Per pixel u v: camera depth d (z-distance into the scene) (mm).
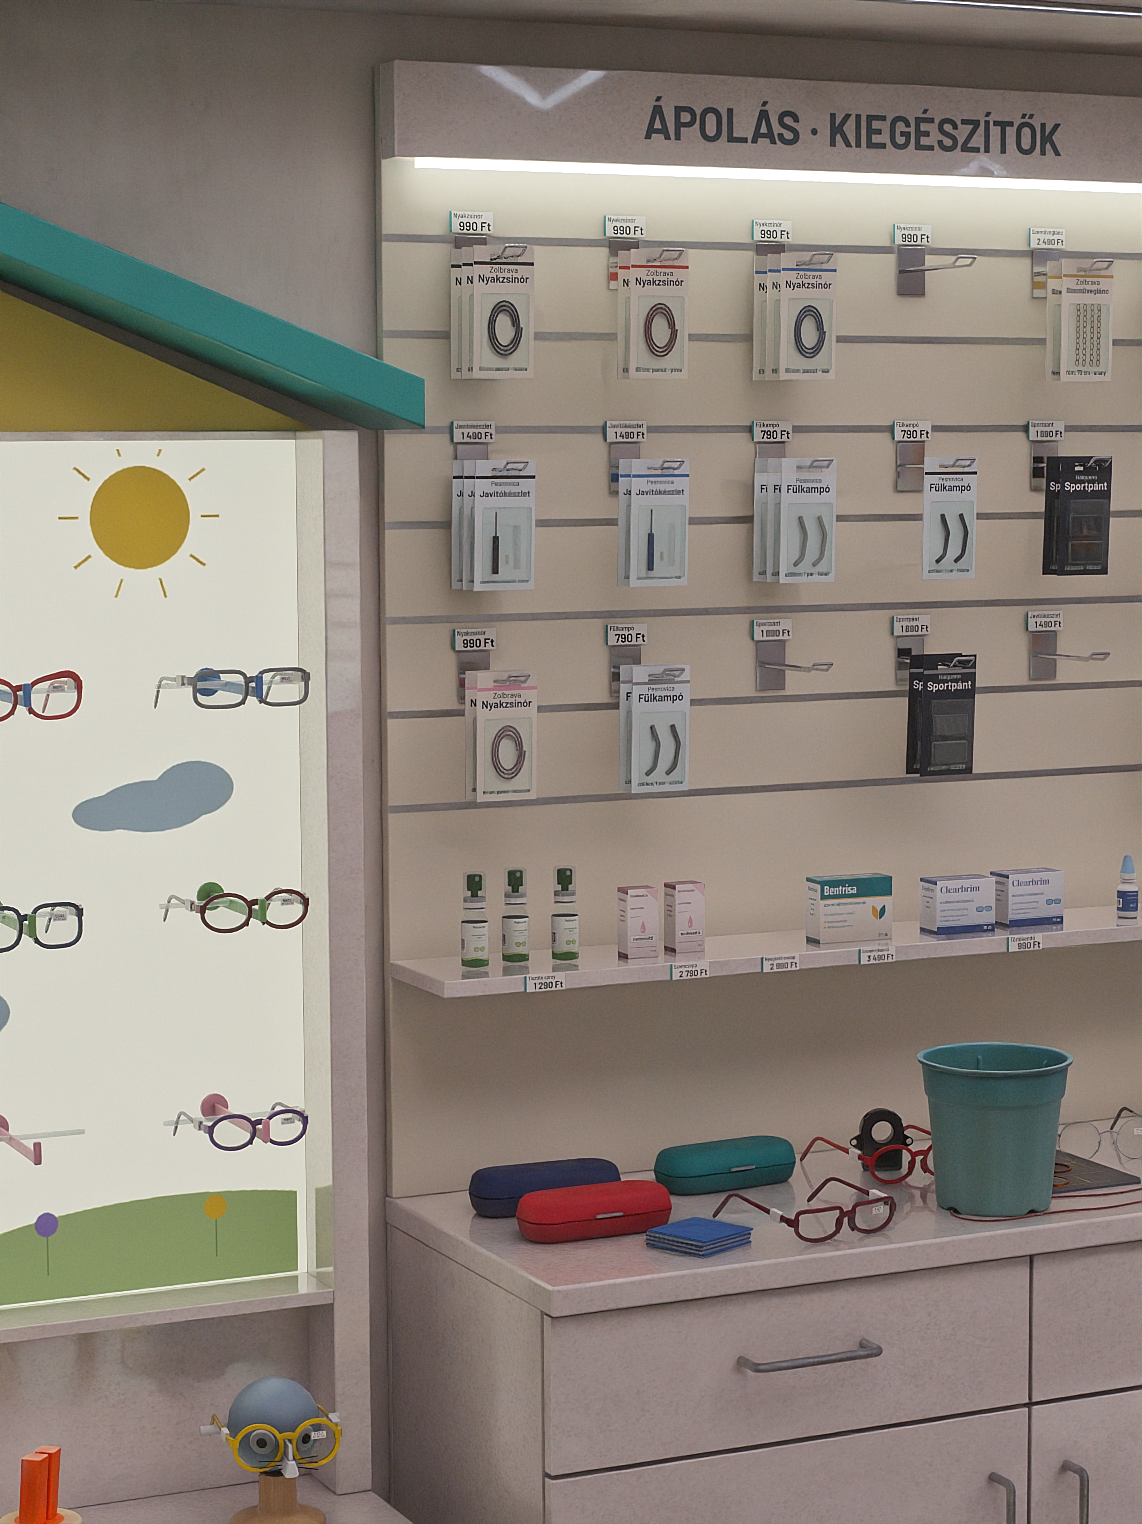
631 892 3429
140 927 3277
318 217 3351
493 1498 3240
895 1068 3708
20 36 3202
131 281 3105
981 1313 3306
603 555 3497
